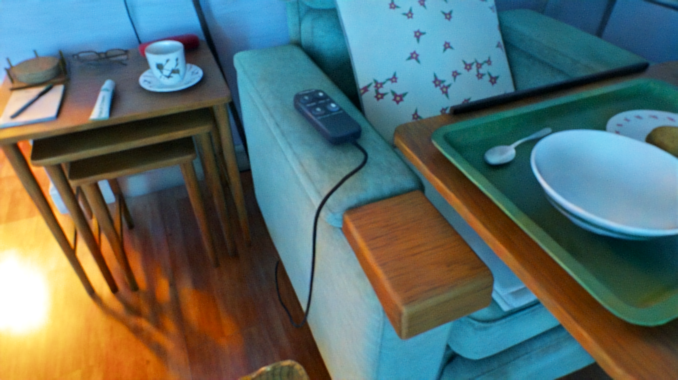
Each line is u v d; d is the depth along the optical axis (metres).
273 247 1.346
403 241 0.515
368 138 0.675
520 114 0.580
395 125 0.854
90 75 1.071
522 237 0.433
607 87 0.641
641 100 0.644
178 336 1.110
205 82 1.048
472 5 0.905
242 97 0.995
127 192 1.502
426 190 0.780
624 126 0.567
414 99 0.854
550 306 0.379
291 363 0.807
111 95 0.963
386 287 0.469
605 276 0.391
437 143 0.524
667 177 0.447
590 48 0.970
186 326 1.132
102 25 1.182
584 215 0.384
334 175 0.608
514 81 1.109
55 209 1.469
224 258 1.310
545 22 1.084
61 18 1.135
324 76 0.841
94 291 1.211
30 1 1.088
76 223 1.033
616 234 0.386
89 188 0.974
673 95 0.636
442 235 0.523
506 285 0.621
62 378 1.024
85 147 0.929
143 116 0.945
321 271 0.683
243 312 1.166
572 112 0.609
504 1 1.679
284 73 0.847
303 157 0.646
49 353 1.071
